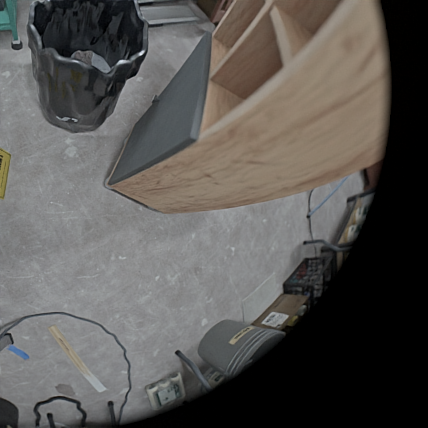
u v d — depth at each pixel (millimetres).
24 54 1312
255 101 184
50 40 961
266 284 481
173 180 456
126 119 1083
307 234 549
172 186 487
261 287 483
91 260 744
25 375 414
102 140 1030
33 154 1003
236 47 279
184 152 343
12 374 414
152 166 464
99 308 618
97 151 1002
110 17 801
